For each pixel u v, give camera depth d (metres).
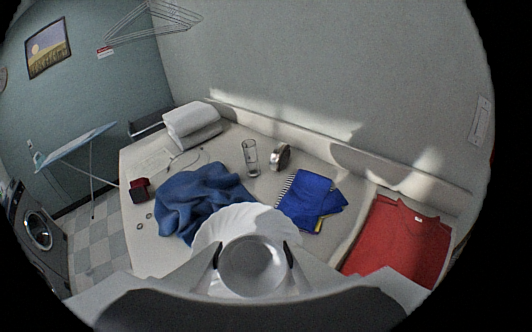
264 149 0.610
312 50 0.399
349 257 0.196
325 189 0.371
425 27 0.148
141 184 0.454
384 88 0.285
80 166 1.337
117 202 1.462
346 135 0.421
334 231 0.281
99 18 1.101
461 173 0.131
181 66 1.264
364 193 0.340
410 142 0.264
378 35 0.246
